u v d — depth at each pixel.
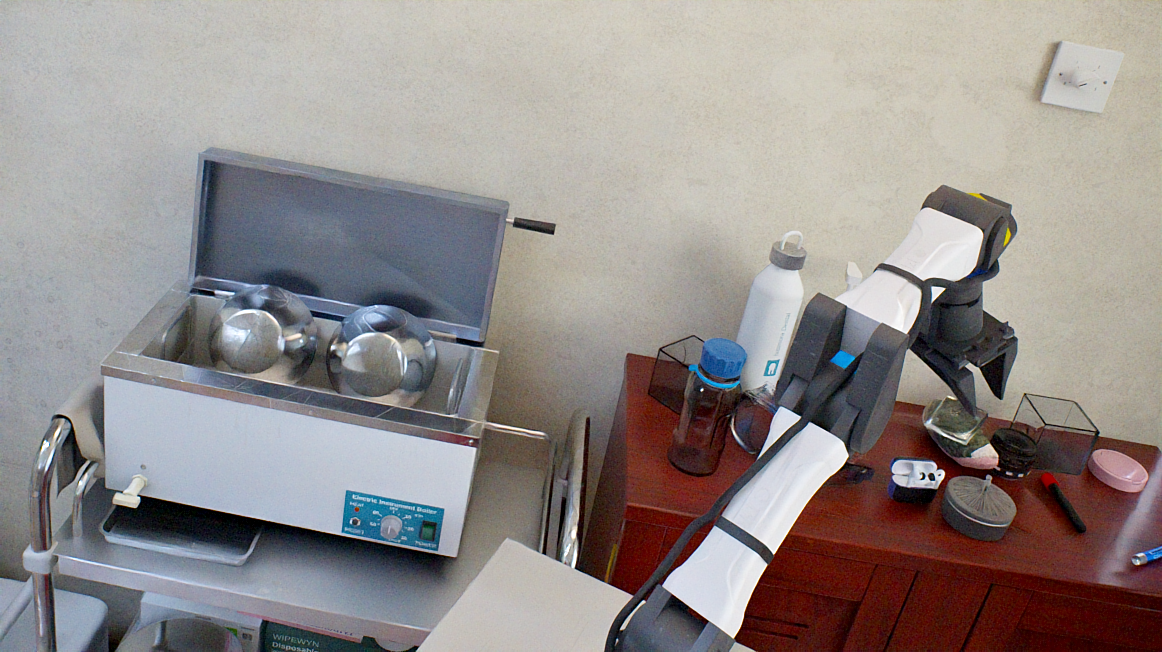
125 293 1.567
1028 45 1.311
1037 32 1.304
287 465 1.276
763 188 1.415
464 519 1.316
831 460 0.886
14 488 1.734
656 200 1.435
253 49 1.403
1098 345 1.459
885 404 0.896
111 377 1.251
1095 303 1.436
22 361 1.632
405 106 1.415
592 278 1.488
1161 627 1.197
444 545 1.302
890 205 1.408
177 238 1.523
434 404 1.454
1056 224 1.397
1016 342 1.101
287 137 1.447
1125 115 1.333
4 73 1.448
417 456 1.253
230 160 1.385
